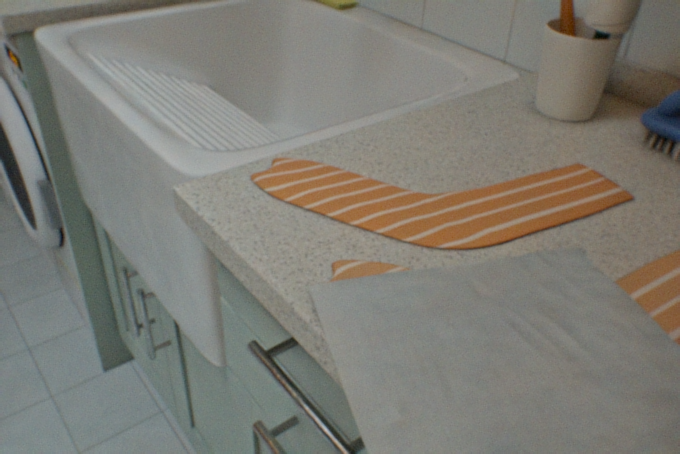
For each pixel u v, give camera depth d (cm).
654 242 59.5
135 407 153.3
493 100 86.0
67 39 106.8
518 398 43.2
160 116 88.6
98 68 101.6
